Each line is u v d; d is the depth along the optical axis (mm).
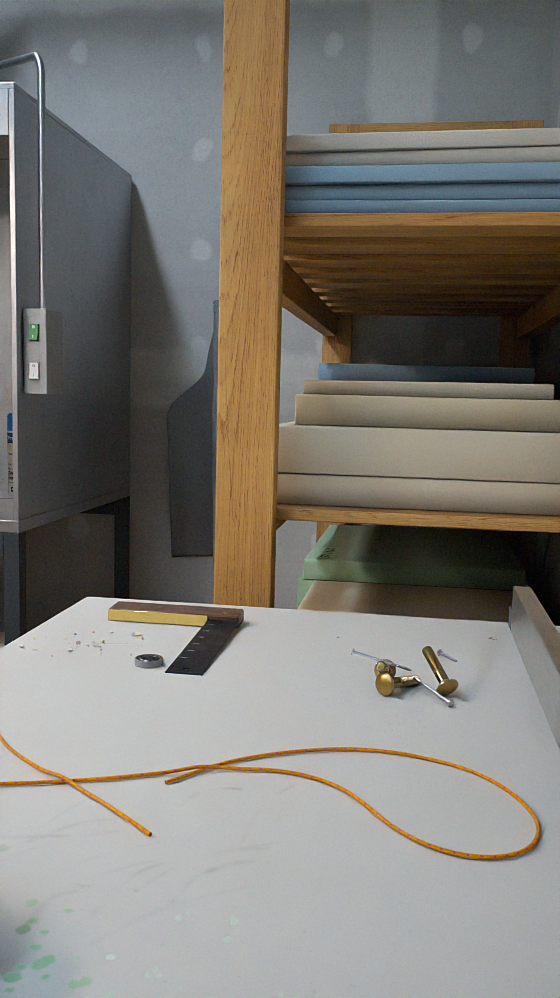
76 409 2449
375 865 559
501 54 2632
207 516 2923
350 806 638
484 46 2637
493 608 1784
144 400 2922
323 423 1431
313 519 1365
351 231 1347
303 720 805
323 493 1406
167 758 714
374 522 1352
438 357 2762
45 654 986
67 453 2399
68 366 2379
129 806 630
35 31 2834
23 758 699
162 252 2855
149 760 709
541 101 2630
